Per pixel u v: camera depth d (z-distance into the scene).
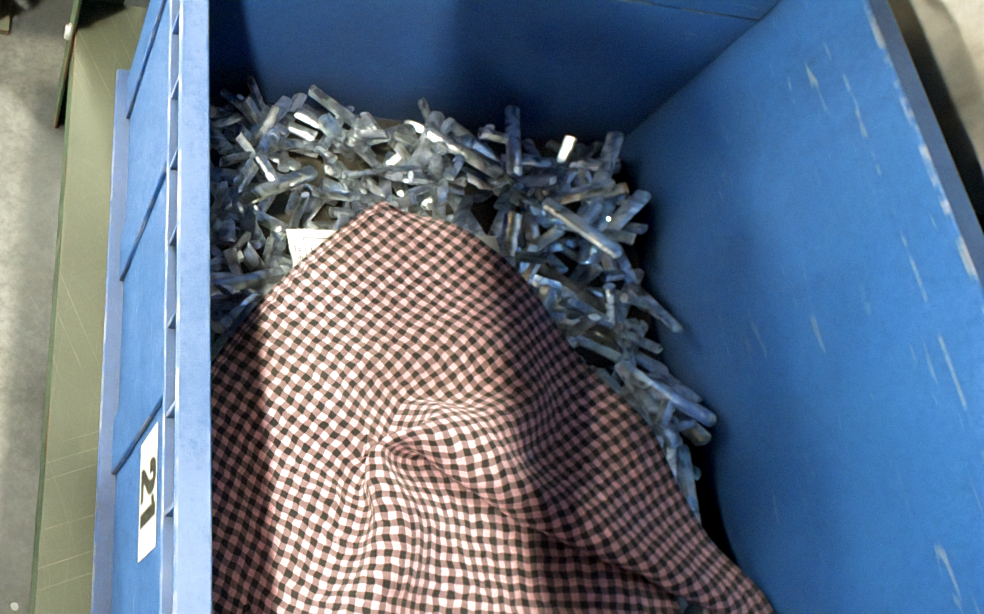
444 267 0.583
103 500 0.549
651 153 0.666
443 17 0.599
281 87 0.670
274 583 0.498
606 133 0.692
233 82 0.669
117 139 0.657
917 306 0.465
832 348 0.509
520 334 0.565
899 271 0.476
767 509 0.539
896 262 0.478
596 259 0.646
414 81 0.655
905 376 0.467
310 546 0.511
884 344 0.480
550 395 0.555
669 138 0.650
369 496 0.510
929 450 0.452
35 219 0.777
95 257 0.630
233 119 0.648
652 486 0.540
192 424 0.361
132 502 0.492
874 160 0.496
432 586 0.498
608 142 0.659
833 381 0.506
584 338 0.601
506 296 0.579
